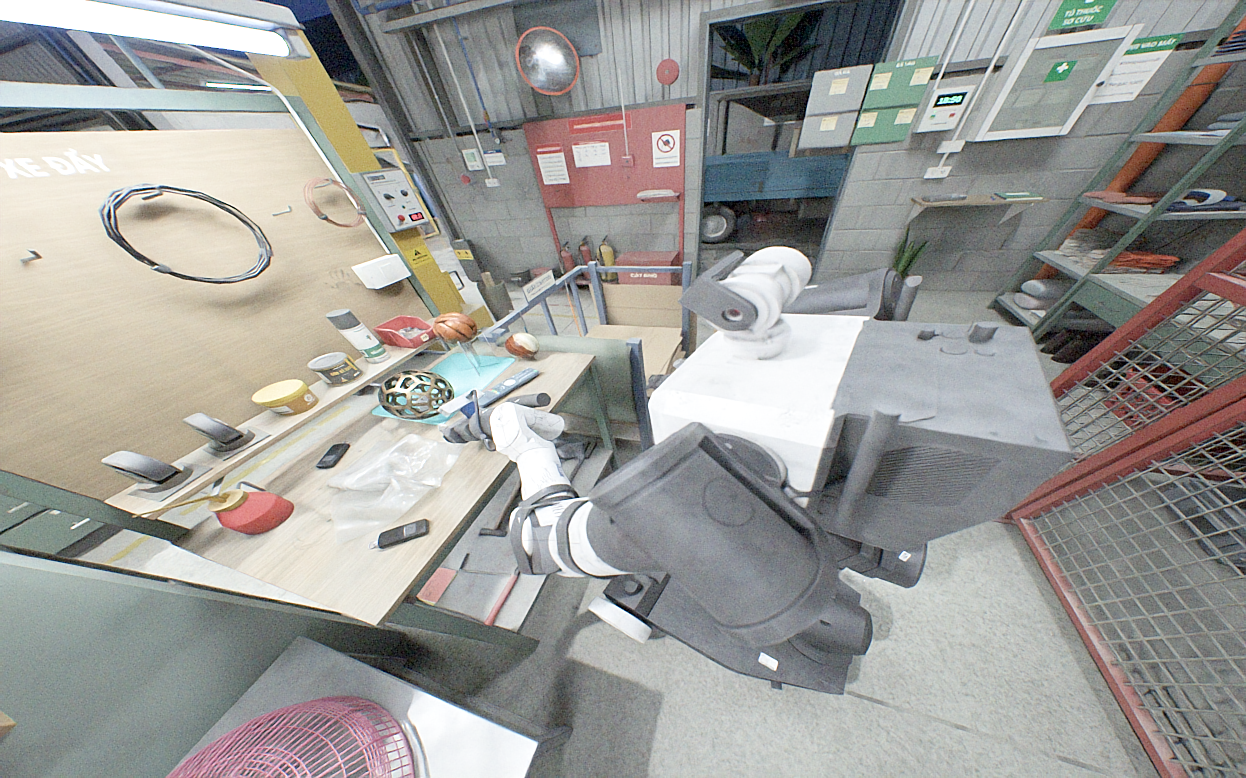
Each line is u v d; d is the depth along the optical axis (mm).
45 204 479
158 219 570
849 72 2124
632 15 2248
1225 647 959
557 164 2967
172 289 598
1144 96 1908
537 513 437
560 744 913
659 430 369
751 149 6510
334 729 671
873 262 2923
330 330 837
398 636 1130
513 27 2446
